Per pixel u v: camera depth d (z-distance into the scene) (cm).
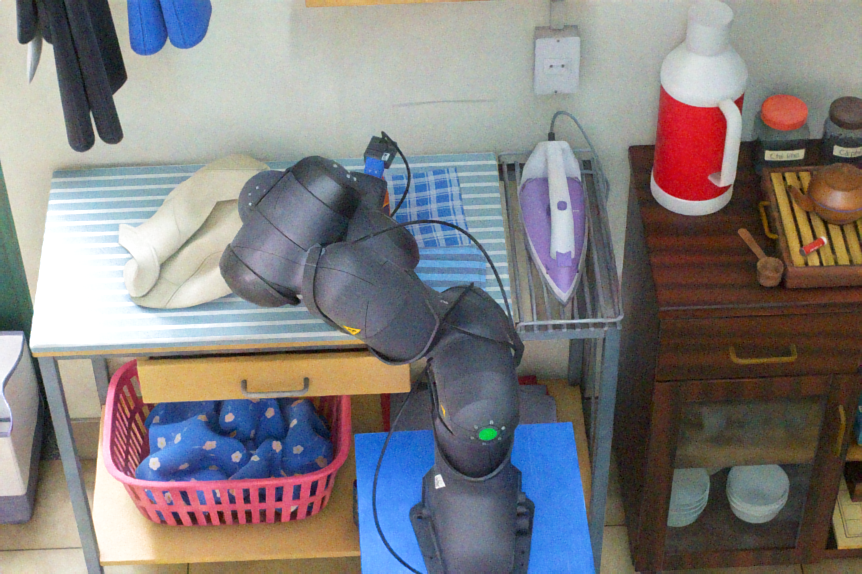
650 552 368.6
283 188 254.3
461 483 280.9
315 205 252.5
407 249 291.8
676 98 319.0
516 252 368.8
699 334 325.4
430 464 300.9
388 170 344.7
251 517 367.8
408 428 374.4
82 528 353.8
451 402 262.0
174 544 364.4
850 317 324.0
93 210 338.7
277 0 324.1
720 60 315.4
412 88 339.0
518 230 364.7
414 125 345.1
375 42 331.3
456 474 278.8
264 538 365.1
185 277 325.0
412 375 392.5
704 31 311.2
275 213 253.3
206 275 324.2
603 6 327.8
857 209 322.3
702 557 370.5
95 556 359.9
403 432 305.5
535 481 298.2
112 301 323.1
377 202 303.1
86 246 332.4
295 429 364.5
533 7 327.4
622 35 332.5
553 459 301.2
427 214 336.3
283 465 364.7
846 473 382.3
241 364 321.4
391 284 253.6
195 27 291.3
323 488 360.0
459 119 344.5
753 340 327.0
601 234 336.9
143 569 385.7
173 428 366.4
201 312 321.0
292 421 367.1
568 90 335.9
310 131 345.1
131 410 375.9
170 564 386.5
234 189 329.5
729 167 322.4
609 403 334.9
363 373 324.2
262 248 253.5
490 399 259.7
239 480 352.6
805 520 363.6
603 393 332.9
